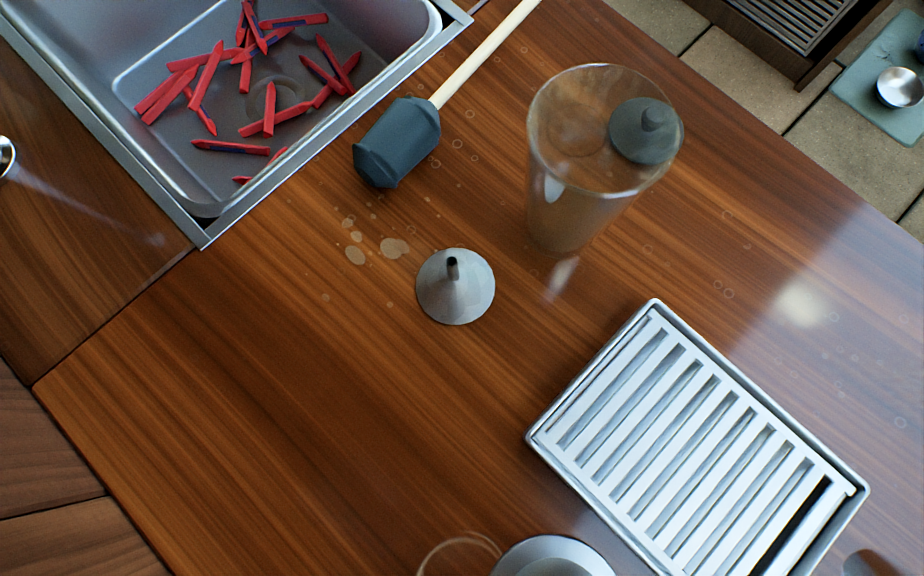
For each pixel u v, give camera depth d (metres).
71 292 0.402
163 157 0.506
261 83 0.632
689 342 0.369
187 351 0.389
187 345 0.390
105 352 0.389
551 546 0.347
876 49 1.518
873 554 0.165
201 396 0.381
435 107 0.410
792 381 0.381
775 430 0.353
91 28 0.572
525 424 0.374
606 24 0.464
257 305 0.398
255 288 0.402
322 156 0.431
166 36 0.643
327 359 0.387
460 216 0.416
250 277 0.404
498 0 0.471
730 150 0.430
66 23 0.550
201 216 0.419
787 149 0.430
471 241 0.411
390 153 0.382
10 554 0.272
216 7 0.661
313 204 0.420
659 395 0.359
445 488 0.363
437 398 0.379
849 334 0.390
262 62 0.641
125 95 0.630
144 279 0.404
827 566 0.349
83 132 0.438
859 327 0.391
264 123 0.584
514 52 0.457
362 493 0.363
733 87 1.492
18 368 0.387
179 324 0.395
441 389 0.381
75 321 0.396
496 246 0.409
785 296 0.398
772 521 0.338
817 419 0.374
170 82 0.625
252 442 0.372
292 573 0.350
